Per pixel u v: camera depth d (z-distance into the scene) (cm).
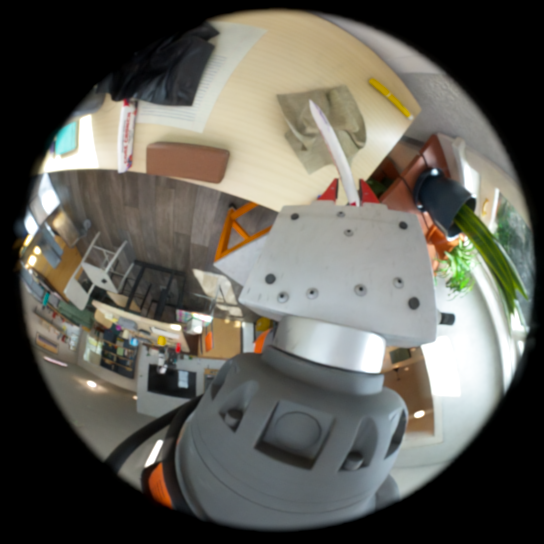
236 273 72.2
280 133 19.1
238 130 17.9
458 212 15.5
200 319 153.5
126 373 278.5
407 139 21.5
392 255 6.5
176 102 10.1
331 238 8.3
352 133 17.0
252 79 10.5
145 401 164.3
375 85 8.5
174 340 133.5
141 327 99.2
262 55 6.5
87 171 35.0
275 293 7.7
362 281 6.5
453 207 15.0
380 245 7.0
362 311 5.8
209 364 307.1
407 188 25.9
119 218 83.5
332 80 10.3
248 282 8.6
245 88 11.8
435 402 38.0
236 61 7.0
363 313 5.7
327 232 8.7
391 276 6.0
